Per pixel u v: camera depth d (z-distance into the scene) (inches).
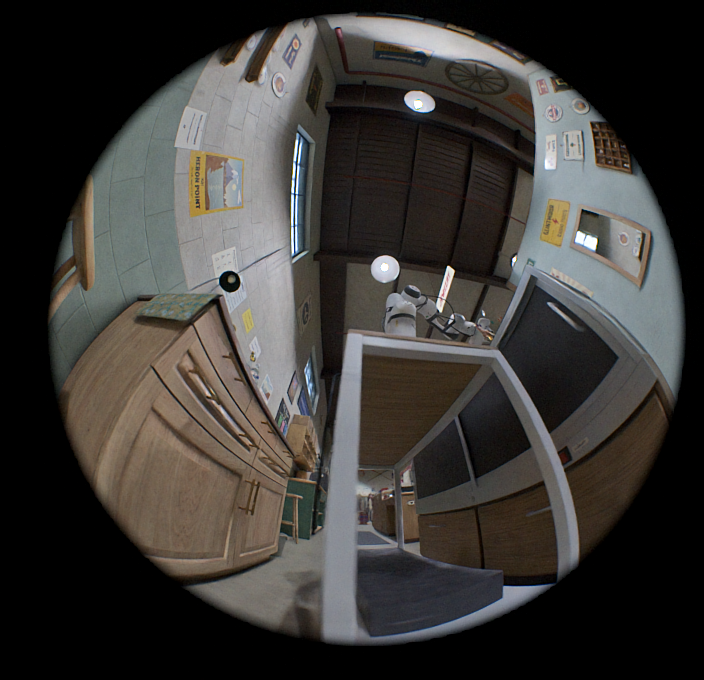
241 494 17.65
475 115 69.09
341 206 132.64
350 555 3.94
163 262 20.87
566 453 8.06
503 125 70.85
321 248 153.38
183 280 27.62
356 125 87.18
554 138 22.72
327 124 85.84
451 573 5.92
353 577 2.94
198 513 7.99
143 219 12.65
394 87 64.31
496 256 147.05
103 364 5.61
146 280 17.49
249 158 35.24
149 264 17.42
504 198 116.94
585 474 4.84
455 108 71.17
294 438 99.61
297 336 120.52
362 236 147.75
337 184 121.65
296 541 40.38
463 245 148.30
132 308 13.93
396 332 28.26
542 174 41.98
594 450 5.38
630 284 15.39
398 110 69.65
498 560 6.62
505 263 152.95
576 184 26.13
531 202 55.77
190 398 12.76
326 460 304.25
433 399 23.16
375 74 45.65
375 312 188.62
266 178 48.98
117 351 7.68
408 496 71.63
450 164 106.91
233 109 16.66
